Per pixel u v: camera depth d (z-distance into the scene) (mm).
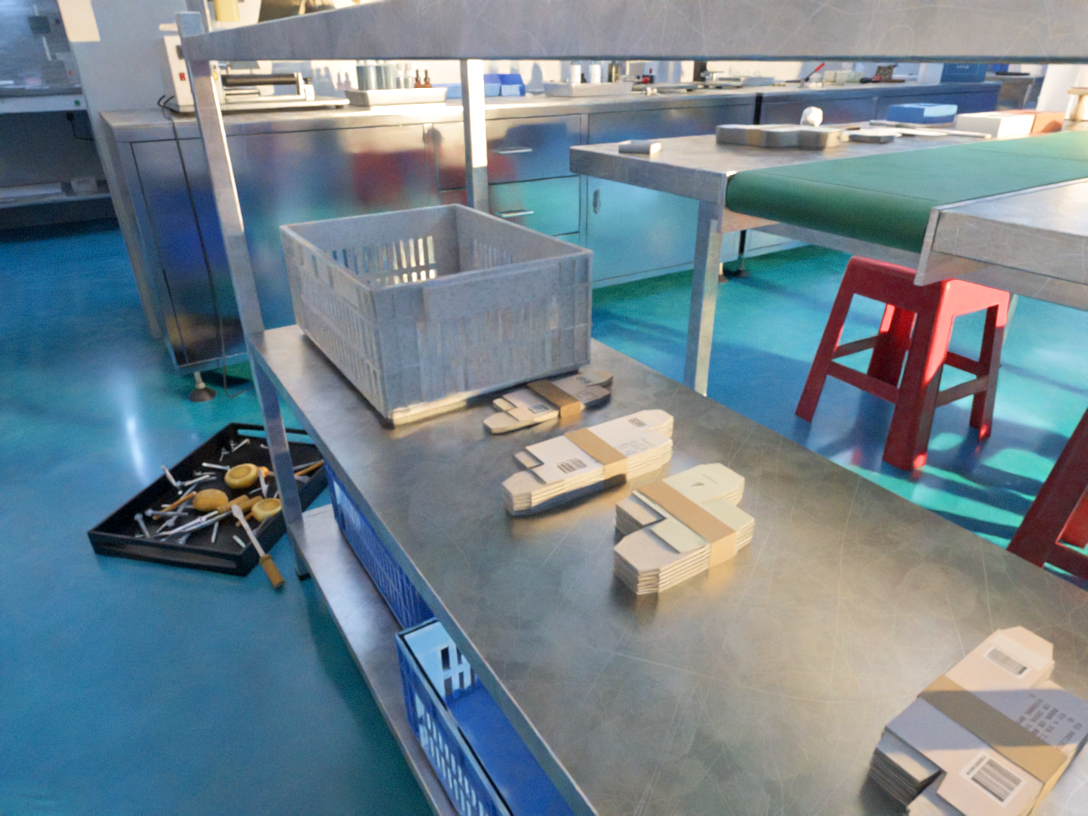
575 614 564
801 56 177
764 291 3022
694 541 602
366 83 2229
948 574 602
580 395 904
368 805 965
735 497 687
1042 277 888
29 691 1142
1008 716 440
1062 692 456
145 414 2033
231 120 1852
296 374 994
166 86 2060
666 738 461
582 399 894
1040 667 475
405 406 858
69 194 3990
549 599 580
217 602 1328
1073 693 488
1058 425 1923
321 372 999
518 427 840
